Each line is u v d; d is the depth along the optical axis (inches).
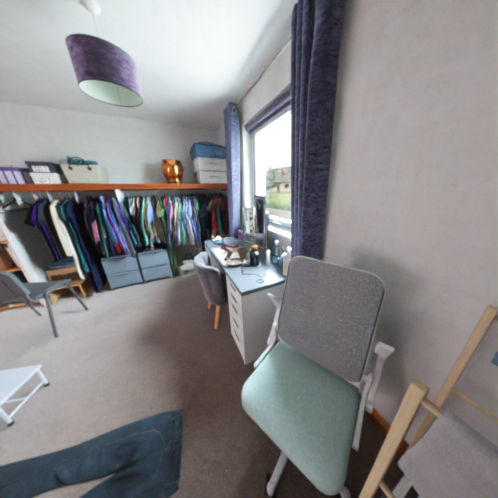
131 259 96.38
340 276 31.20
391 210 30.68
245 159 82.85
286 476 33.42
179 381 50.53
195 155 93.48
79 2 35.51
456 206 23.60
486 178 21.00
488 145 20.47
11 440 39.11
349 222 38.45
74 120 82.78
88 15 38.15
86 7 35.55
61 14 37.81
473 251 22.91
